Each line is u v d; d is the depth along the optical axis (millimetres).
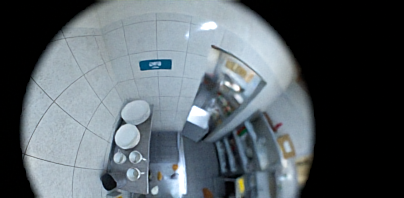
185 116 922
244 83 1616
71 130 141
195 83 508
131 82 476
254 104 573
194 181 1560
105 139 374
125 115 532
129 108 578
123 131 476
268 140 570
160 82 508
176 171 953
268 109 536
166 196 767
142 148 475
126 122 534
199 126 1511
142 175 388
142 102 605
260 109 618
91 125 259
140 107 583
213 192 1357
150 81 493
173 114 883
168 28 156
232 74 1965
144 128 554
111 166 388
